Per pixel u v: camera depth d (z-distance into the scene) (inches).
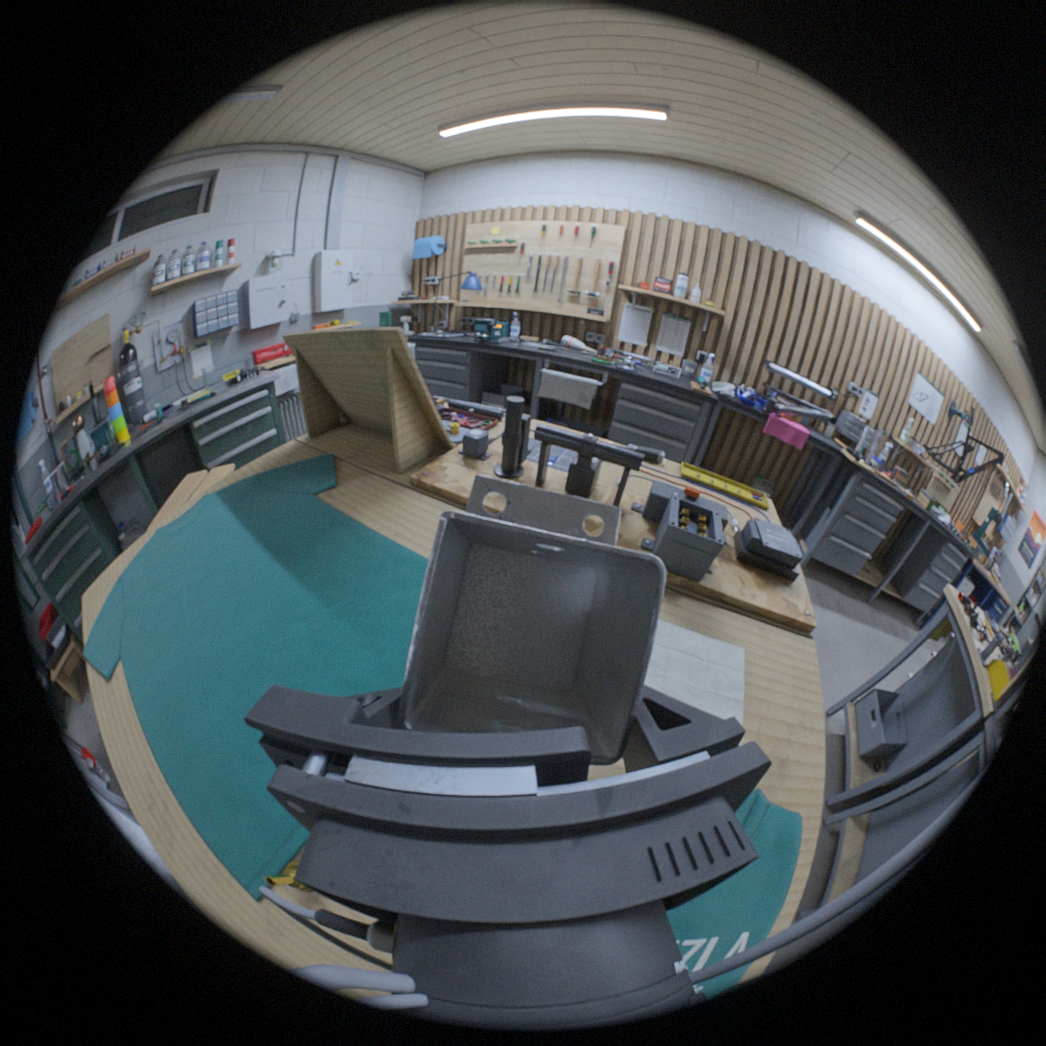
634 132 35.11
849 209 22.34
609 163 51.04
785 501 83.50
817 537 62.82
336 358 21.15
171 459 43.40
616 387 90.51
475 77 16.55
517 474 23.77
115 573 8.89
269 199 32.14
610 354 77.95
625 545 18.86
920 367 36.32
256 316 49.25
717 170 39.97
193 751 5.05
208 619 10.36
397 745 2.03
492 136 44.62
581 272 73.56
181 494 29.91
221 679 8.38
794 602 15.83
